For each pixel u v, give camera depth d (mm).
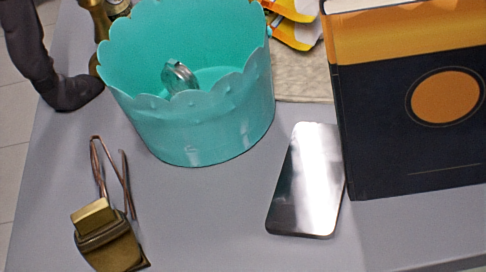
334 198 695
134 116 736
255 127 764
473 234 640
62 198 788
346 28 541
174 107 696
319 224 676
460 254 628
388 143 635
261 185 739
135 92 830
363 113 607
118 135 843
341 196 697
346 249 660
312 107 806
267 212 712
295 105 814
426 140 632
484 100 596
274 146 775
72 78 891
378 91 588
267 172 750
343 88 588
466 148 640
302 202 700
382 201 690
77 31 1026
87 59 969
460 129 622
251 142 774
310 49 872
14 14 771
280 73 853
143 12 808
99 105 891
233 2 792
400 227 664
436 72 573
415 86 584
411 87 585
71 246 734
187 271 681
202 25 838
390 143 635
